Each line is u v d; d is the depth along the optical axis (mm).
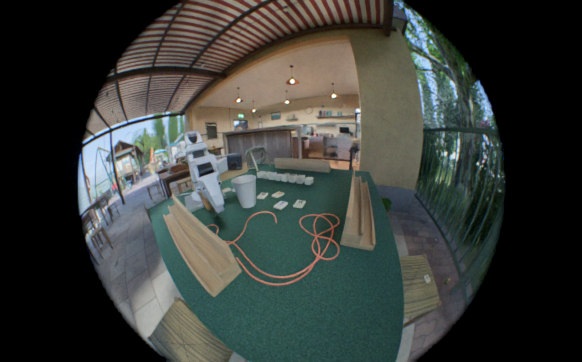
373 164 1277
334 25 643
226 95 3340
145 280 339
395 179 1187
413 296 189
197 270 147
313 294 136
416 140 909
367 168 1329
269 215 339
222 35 695
